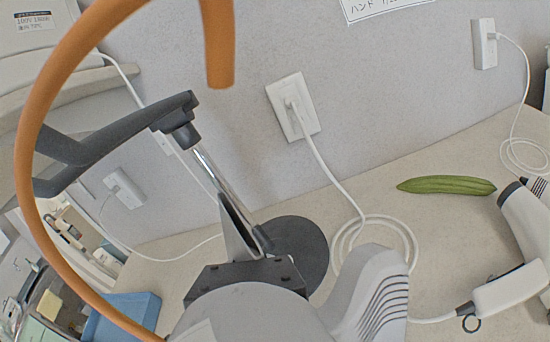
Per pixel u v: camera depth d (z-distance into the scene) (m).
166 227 0.523
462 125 0.364
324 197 0.417
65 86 0.140
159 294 0.356
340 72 0.310
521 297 0.071
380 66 0.302
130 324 0.051
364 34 0.273
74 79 0.153
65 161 0.052
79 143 0.058
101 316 0.326
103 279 1.032
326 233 0.337
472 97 0.323
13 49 0.070
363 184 0.396
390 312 0.056
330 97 0.335
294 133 0.341
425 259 0.216
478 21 0.209
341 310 0.060
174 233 0.539
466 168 0.289
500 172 0.233
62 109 0.163
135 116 0.096
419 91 0.325
